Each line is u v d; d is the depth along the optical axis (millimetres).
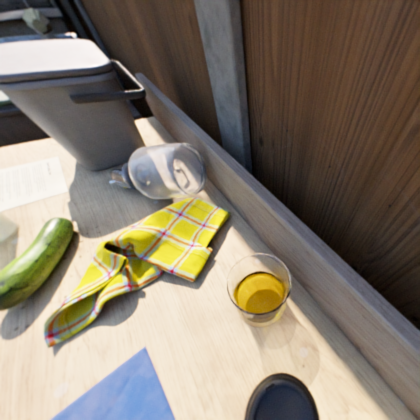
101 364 271
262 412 167
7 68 355
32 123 697
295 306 323
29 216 418
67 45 454
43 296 323
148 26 607
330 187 316
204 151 419
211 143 389
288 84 281
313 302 328
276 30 264
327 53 224
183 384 260
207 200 461
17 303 299
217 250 381
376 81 196
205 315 310
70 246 378
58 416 242
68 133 432
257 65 315
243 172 337
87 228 404
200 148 432
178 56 537
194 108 632
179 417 242
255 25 282
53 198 450
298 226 270
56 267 352
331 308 289
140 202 451
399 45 172
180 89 654
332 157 282
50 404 249
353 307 238
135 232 336
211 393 255
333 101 237
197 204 432
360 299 218
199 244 366
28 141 717
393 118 202
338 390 260
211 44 338
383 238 281
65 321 295
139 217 425
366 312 221
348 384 264
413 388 220
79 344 284
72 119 421
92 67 387
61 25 1402
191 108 647
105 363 272
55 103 394
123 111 463
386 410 251
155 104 585
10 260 359
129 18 710
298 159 349
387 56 181
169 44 537
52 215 421
